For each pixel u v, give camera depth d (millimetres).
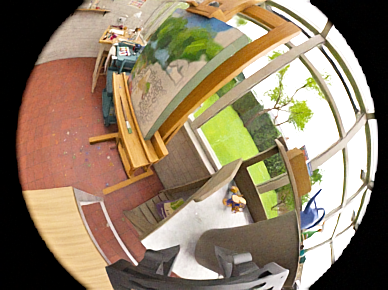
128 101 415
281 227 124
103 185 683
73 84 585
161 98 295
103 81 1045
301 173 271
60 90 392
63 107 467
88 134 727
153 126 352
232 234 205
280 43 129
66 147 469
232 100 596
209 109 682
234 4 103
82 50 533
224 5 121
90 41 520
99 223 462
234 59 214
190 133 767
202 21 157
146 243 159
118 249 426
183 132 823
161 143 422
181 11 170
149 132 376
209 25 153
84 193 163
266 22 111
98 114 887
